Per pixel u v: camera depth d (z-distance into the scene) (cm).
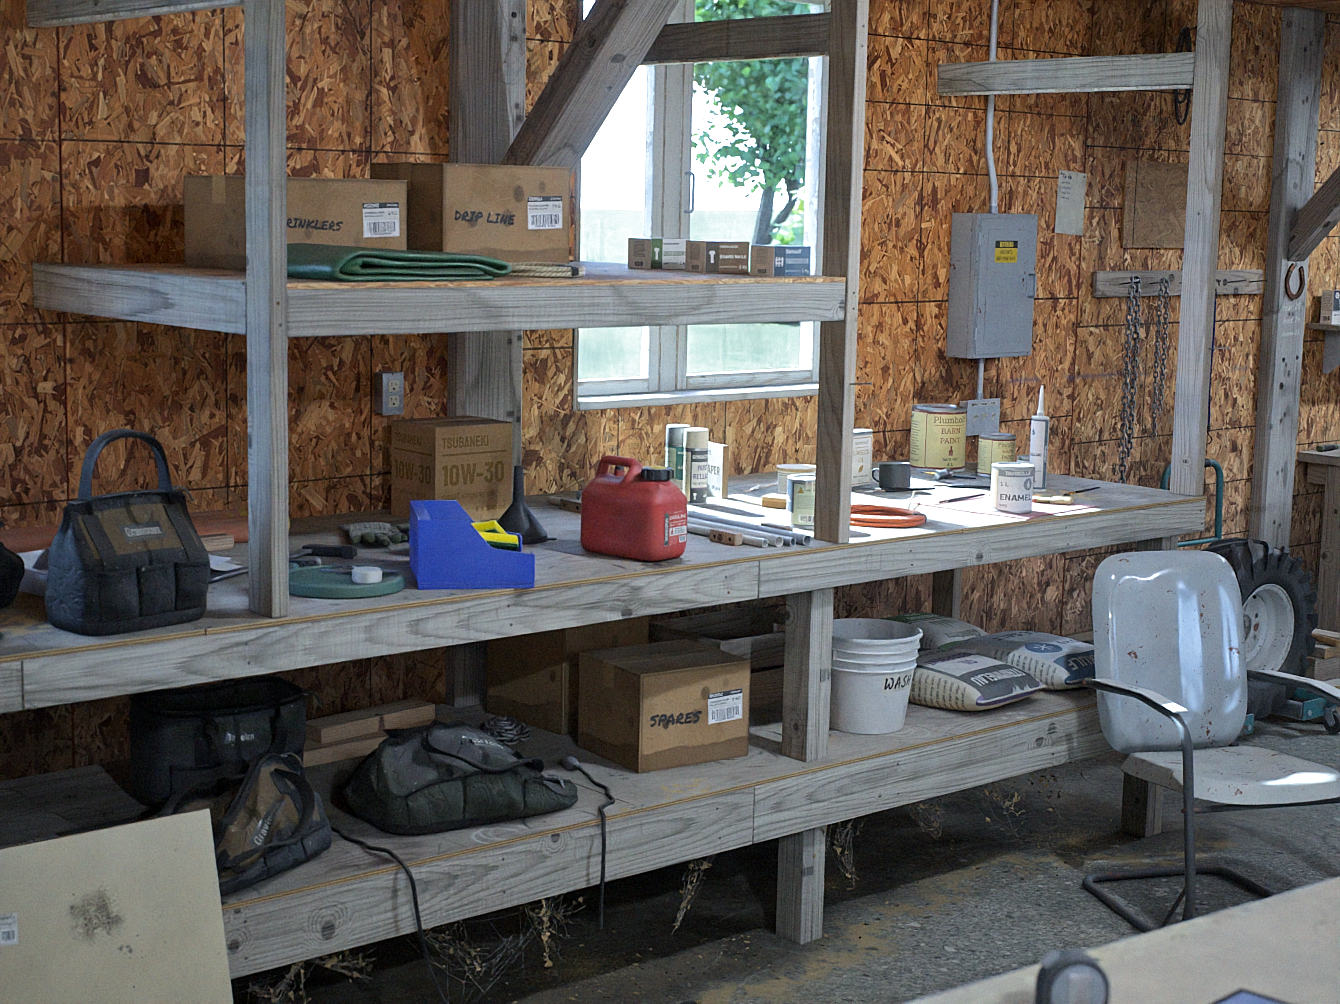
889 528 508.7
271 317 376.1
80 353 463.1
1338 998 217.7
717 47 501.7
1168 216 723.9
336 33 496.0
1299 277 774.9
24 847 359.8
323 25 493.4
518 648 521.4
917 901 532.3
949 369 659.1
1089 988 208.1
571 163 507.9
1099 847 580.8
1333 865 569.5
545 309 418.2
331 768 478.6
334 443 510.3
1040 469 580.0
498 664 527.8
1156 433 721.9
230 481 492.4
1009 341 659.1
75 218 458.3
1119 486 595.6
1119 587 535.6
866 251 627.0
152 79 466.2
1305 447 803.8
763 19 488.7
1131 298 702.3
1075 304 697.5
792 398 613.9
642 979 474.8
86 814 439.3
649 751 480.6
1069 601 716.2
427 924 418.2
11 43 443.6
